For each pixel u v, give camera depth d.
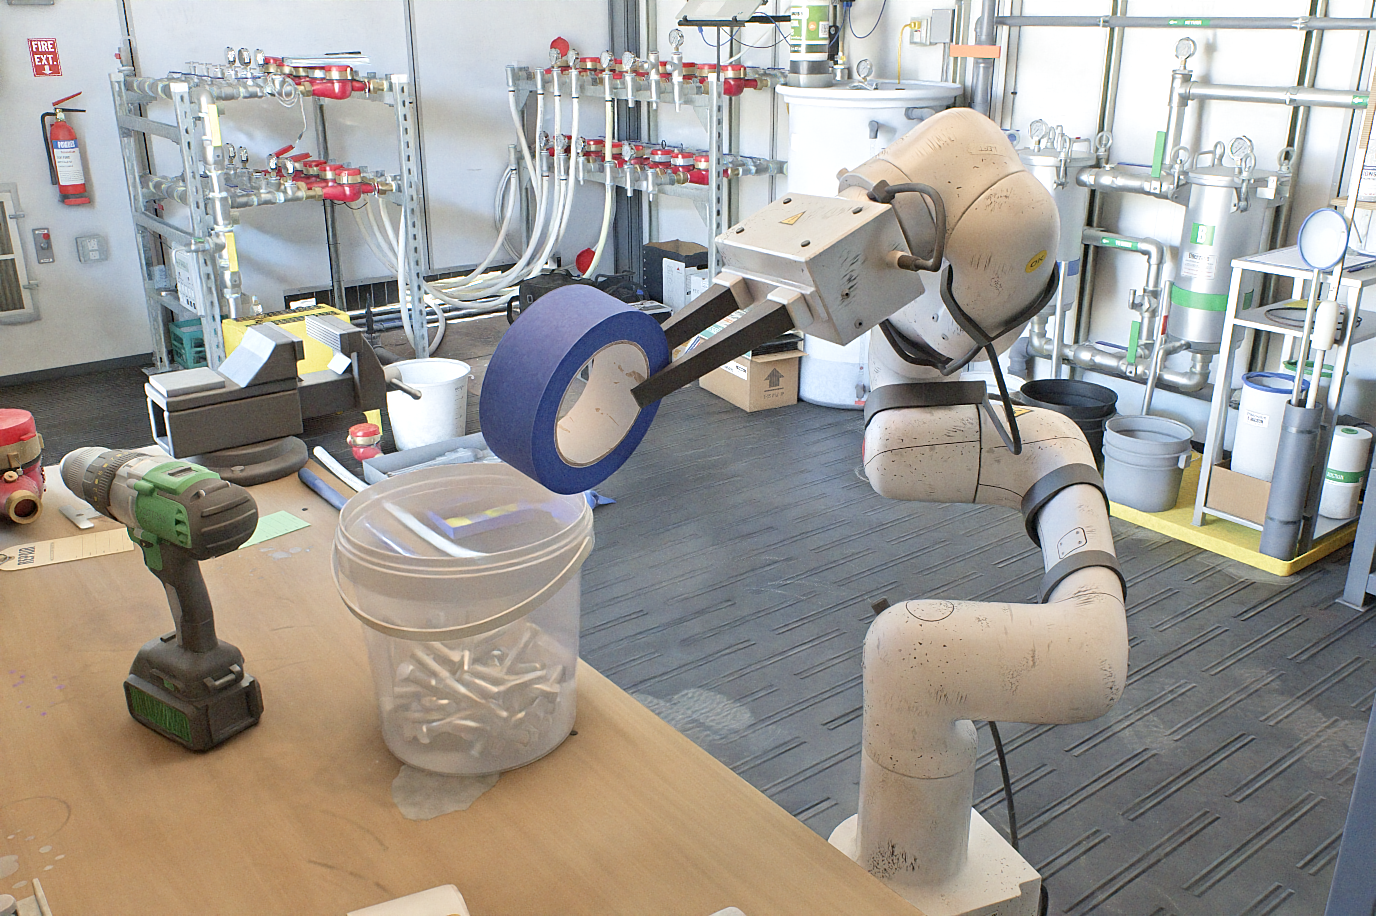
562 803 0.878
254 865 0.815
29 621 1.140
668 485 3.864
